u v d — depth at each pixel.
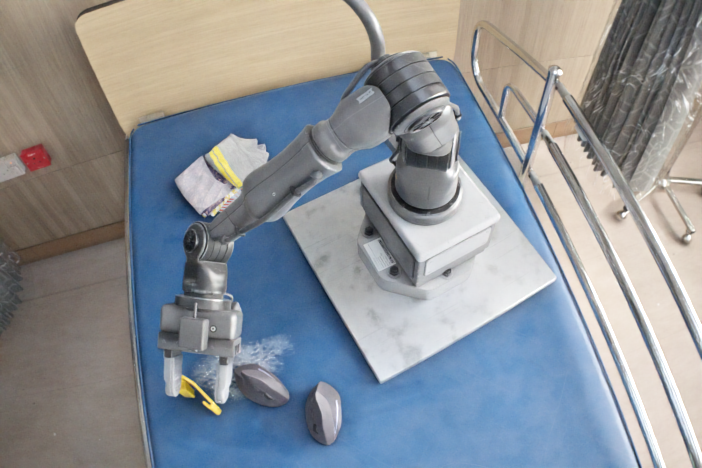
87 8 1.110
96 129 1.559
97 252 2.013
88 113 1.497
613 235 1.962
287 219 1.151
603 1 1.609
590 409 0.934
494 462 0.894
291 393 0.978
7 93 1.323
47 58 1.283
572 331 1.019
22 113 1.403
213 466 0.909
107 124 1.558
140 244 1.159
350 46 1.420
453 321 1.019
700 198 2.036
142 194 1.229
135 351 1.171
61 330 1.842
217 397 0.629
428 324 1.019
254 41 1.324
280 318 1.059
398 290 1.039
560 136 2.219
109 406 1.693
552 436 0.912
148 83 1.335
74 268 1.979
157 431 0.946
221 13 1.224
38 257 1.984
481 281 1.060
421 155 0.809
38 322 1.860
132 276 1.123
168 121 1.349
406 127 0.530
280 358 1.016
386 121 0.523
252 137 1.301
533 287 1.047
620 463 0.871
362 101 0.521
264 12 1.257
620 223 1.988
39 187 1.680
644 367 1.684
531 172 1.255
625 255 1.915
